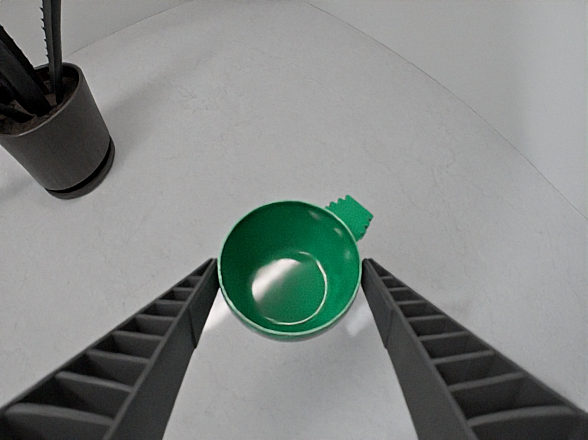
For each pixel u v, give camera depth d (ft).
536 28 1.171
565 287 1.247
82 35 1.683
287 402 0.967
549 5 1.098
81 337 0.977
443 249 1.281
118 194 1.259
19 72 0.778
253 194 1.316
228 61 1.714
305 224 0.587
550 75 1.239
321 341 1.073
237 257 0.569
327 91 1.655
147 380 0.226
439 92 1.786
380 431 0.935
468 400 0.210
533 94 1.363
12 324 0.951
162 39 1.804
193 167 1.352
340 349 1.065
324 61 1.788
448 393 0.202
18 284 1.023
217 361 1.009
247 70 1.684
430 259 1.254
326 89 1.663
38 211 1.180
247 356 1.027
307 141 1.474
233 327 1.068
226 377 0.987
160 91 1.561
